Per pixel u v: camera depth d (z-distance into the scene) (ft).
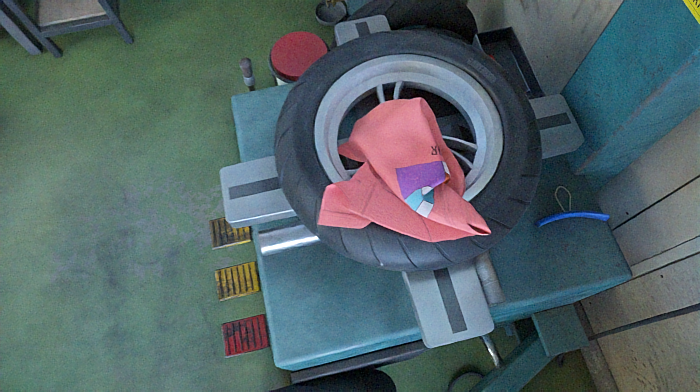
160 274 4.465
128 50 5.541
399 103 2.271
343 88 2.349
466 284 2.196
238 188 2.418
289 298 2.517
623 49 2.127
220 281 3.932
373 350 2.854
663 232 2.787
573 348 3.093
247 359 4.143
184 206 4.736
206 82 5.332
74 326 4.293
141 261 4.520
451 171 2.148
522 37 3.911
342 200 2.059
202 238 4.597
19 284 4.460
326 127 2.278
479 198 2.060
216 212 4.702
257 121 2.960
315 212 2.078
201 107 5.200
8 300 4.402
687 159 2.503
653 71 1.983
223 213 4.696
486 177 2.118
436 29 3.879
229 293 3.897
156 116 5.168
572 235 2.617
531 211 2.678
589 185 2.744
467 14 4.027
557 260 2.563
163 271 4.476
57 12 5.206
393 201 2.066
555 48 3.476
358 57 2.379
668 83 1.931
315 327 2.454
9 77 5.427
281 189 2.411
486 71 2.321
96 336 4.253
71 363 4.166
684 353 2.854
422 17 3.828
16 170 4.945
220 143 5.014
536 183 2.151
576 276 2.526
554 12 3.387
